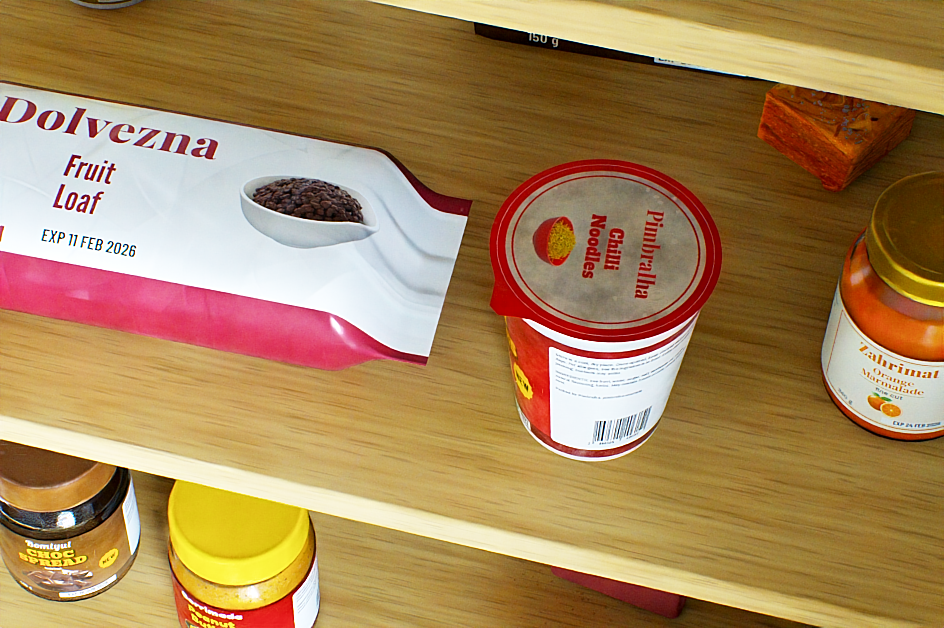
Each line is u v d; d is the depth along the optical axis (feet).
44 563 3.993
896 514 3.110
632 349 2.882
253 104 3.533
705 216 2.969
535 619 4.123
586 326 2.857
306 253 3.100
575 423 3.054
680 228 2.955
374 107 3.535
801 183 3.463
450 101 3.546
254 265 3.094
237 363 3.236
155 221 3.126
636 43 2.280
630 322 2.862
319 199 3.152
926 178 3.019
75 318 3.190
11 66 3.569
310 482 3.119
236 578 3.789
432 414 3.191
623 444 3.116
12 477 3.838
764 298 3.328
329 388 3.214
